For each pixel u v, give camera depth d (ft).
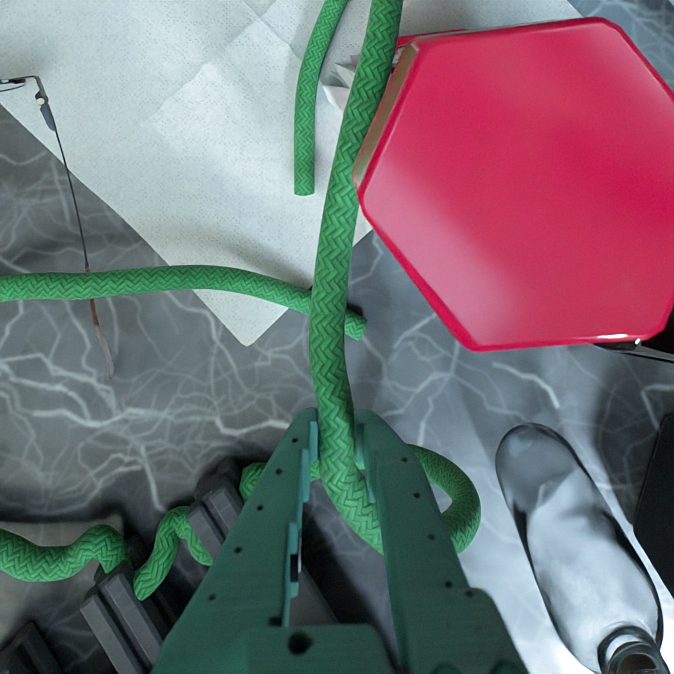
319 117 0.957
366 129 0.555
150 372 0.983
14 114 0.961
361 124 0.553
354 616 1.002
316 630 0.375
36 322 0.976
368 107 0.555
